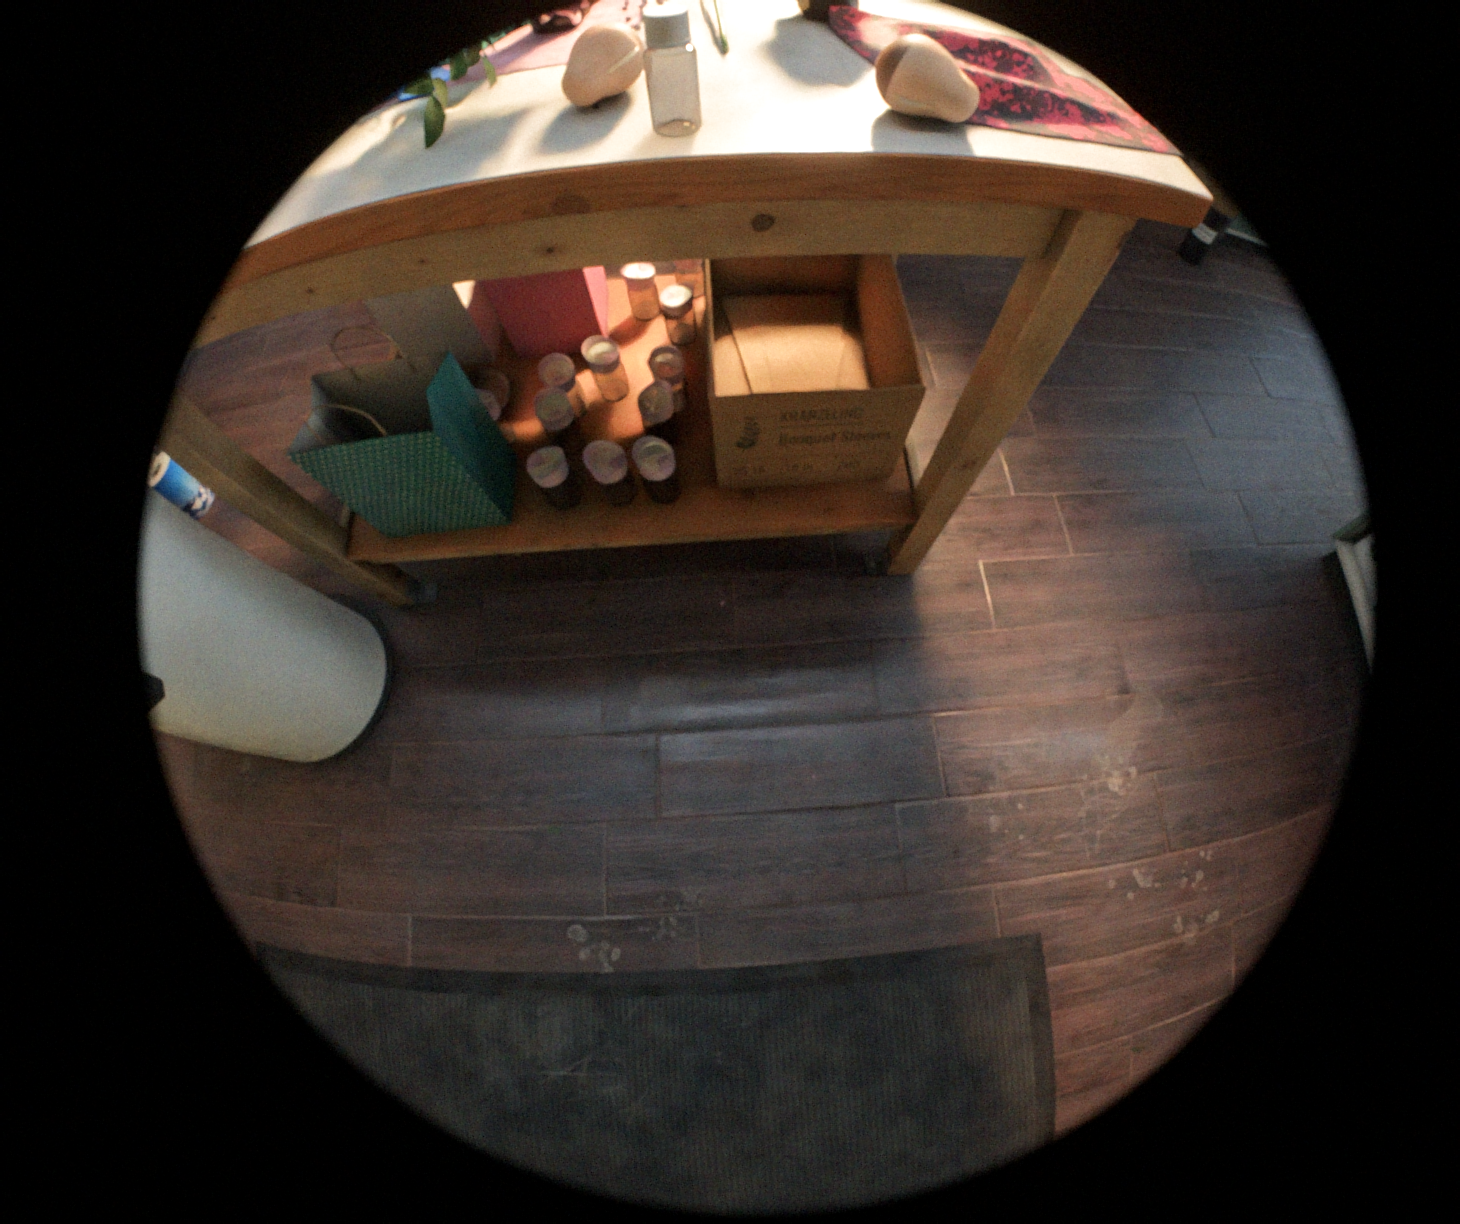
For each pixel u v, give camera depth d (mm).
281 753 914
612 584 1180
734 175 360
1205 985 869
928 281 1533
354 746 1040
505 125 371
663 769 1039
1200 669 1107
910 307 1490
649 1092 831
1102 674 1105
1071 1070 831
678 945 927
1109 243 449
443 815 1003
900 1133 801
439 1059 835
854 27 443
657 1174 772
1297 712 1066
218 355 1489
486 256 459
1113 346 1456
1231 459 1315
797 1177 772
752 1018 879
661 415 920
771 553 1207
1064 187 369
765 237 469
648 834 996
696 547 1213
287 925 910
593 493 974
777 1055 856
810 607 1160
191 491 1190
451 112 389
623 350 1100
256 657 753
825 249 484
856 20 446
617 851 985
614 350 964
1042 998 882
